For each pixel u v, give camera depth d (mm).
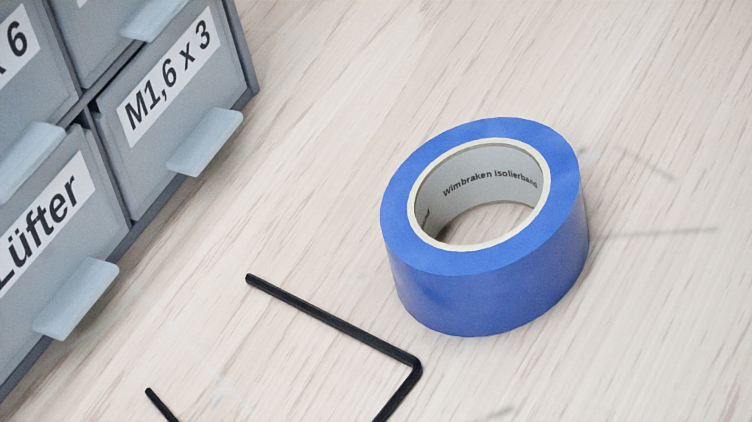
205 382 407
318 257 431
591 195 416
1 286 416
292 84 499
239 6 546
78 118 440
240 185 467
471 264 380
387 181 447
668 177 412
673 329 372
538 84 460
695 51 449
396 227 399
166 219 465
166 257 452
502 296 381
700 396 354
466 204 425
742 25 451
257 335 415
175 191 475
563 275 388
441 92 472
